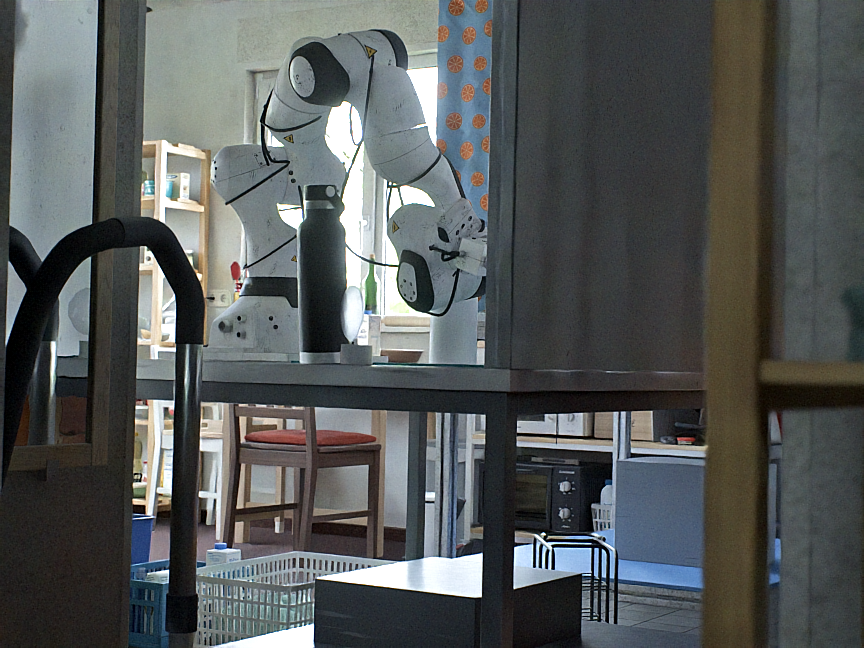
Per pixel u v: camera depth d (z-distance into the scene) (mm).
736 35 663
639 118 2280
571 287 2097
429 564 3122
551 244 2049
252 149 2734
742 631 652
